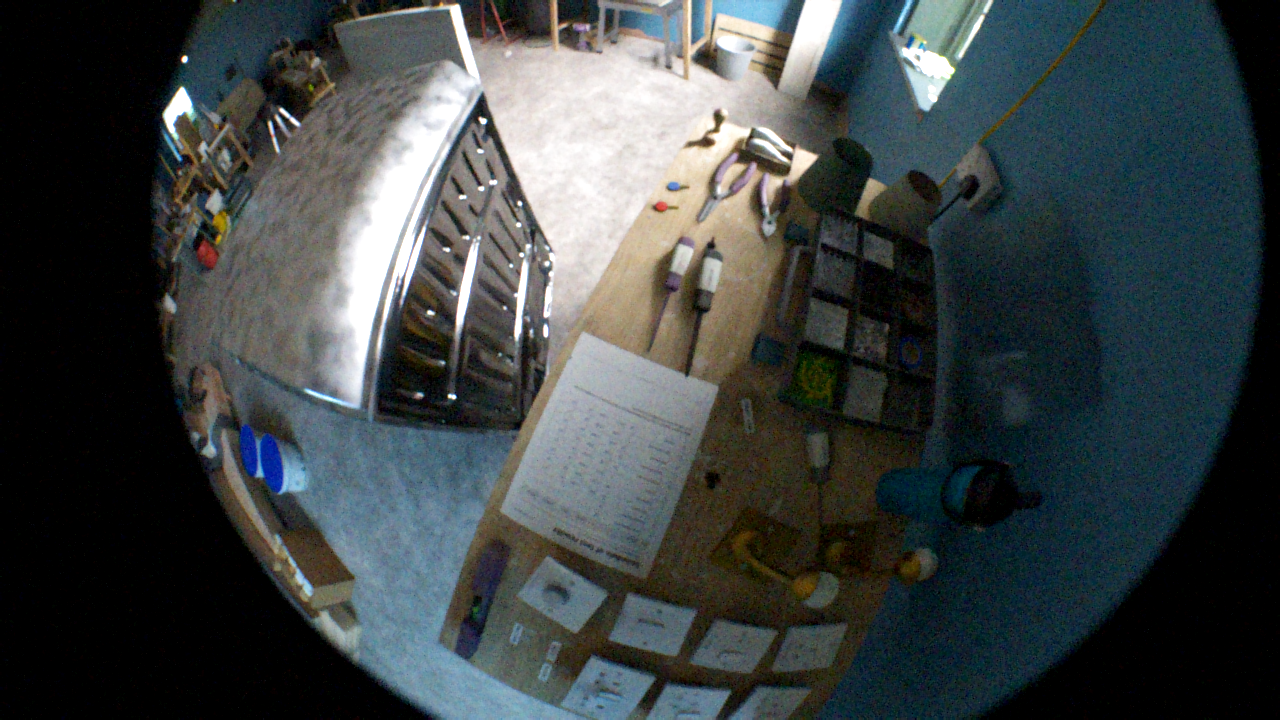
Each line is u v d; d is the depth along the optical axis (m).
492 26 2.494
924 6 1.264
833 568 0.245
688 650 0.180
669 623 0.190
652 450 0.354
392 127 0.384
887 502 0.304
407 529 0.526
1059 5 0.285
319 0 2.402
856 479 0.350
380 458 0.657
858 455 0.372
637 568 0.255
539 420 0.349
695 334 0.440
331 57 2.540
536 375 0.941
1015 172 0.449
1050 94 0.352
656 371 0.415
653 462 0.345
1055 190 0.334
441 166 0.504
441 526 0.601
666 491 0.325
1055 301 0.289
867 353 0.447
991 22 0.555
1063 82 0.313
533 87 2.044
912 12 1.351
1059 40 0.308
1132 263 0.161
